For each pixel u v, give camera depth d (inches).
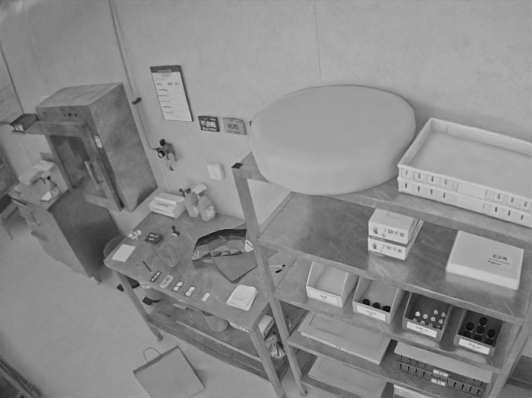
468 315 63.19
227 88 64.64
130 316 111.70
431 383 71.34
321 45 52.85
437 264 54.15
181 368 90.01
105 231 116.62
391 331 61.97
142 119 78.56
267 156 43.61
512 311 48.97
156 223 89.39
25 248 135.57
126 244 85.34
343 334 75.95
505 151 46.92
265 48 56.16
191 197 92.05
